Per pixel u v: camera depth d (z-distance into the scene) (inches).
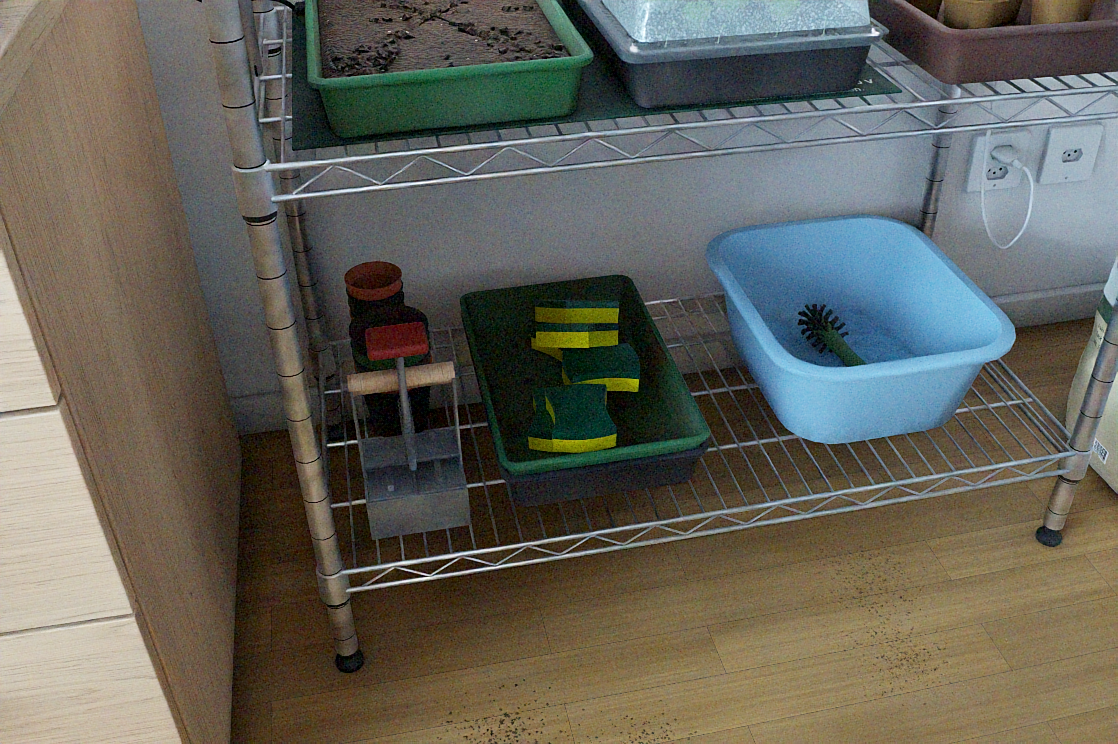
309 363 58.78
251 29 38.61
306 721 44.43
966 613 48.64
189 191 51.79
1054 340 66.56
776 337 56.45
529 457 47.75
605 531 45.10
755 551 52.13
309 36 36.06
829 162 58.40
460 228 56.04
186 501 41.80
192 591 40.52
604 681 45.95
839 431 48.62
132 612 31.97
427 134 34.50
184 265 48.41
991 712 44.19
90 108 34.48
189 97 49.21
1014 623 48.08
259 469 57.64
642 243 58.88
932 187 58.50
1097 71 38.56
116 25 40.00
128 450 33.80
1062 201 63.27
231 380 58.35
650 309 61.50
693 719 44.28
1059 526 51.35
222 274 54.66
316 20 39.01
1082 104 59.64
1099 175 62.74
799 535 52.97
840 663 46.49
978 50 36.86
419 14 39.25
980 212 62.46
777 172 58.09
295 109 36.44
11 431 27.54
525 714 44.62
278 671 46.57
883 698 44.93
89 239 32.38
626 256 59.14
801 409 48.23
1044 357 65.07
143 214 40.83
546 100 34.76
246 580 51.01
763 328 48.08
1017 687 45.19
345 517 54.51
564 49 36.33
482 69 33.29
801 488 55.78
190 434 44.53
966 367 47.27
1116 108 60.27
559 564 51.64
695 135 55.80
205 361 50.71
